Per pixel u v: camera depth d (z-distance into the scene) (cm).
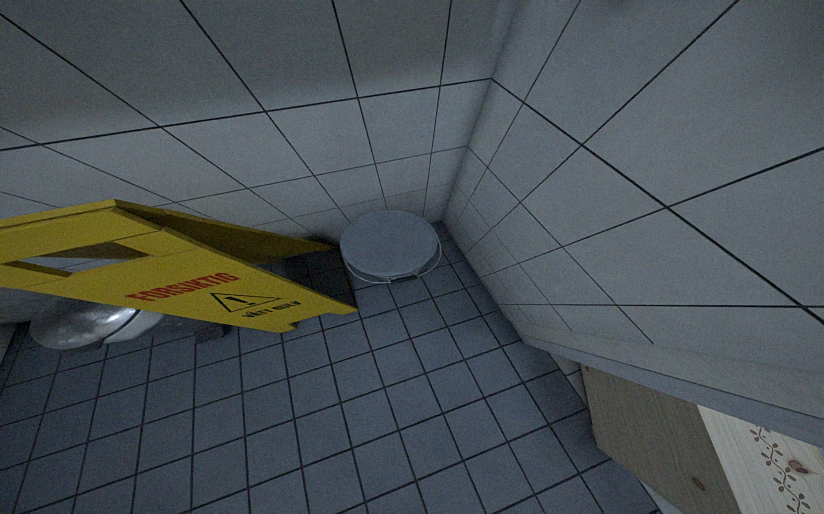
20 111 21.6
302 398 59.4
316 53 23.9
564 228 32.5
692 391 26.1
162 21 18.7
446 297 73.6
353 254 49.7
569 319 40.6
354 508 49.2
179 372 62.6
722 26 13.9
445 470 52.3
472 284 76.0
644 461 43.6
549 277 40.8
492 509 49.1
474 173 49.3
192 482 51.4
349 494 50.2
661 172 19.6
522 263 47.2
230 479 51.4
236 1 18.8
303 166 39.4
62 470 52.1
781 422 19.9
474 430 56.1
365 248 50.5
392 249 50.3
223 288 35.2
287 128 31.4
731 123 15.1
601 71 20.5
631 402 47.7
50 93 21.0
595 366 40.8
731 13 13.4
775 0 12.1
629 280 26.7
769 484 32.4
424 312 71.1
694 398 26.4
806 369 16.8
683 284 21.8
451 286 75.6
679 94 16.7
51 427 56.1
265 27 20.9
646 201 21.6
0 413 57.5
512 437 55.4
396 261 48.8
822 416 17.5
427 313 71.0
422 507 49.3
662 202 20.6
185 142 29.2
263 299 43.0
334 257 81.2
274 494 50.2
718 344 21.2
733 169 15.9
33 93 20.7
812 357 16.3
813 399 17.5
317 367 63.1
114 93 22.3
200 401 59.0
